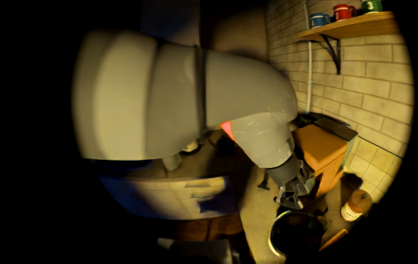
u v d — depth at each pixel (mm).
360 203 209
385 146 259
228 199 799
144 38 70
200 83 85
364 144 362
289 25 813
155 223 671
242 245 594
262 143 182
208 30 1017
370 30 244
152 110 65
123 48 53
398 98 217
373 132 327
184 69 84
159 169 632
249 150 196
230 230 759
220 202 785
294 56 841
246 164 729
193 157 799
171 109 74
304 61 748
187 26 682
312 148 346
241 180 597
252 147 189
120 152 54
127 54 54
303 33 477
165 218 683
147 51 67
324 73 600
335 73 525
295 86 886
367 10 200
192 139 95
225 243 290
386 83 266
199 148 892
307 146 362
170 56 81
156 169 626
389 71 246
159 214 655
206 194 724
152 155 77
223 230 756
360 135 394
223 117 100
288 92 153
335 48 493
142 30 588
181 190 658
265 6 1083
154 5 568
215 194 746
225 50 1106
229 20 1046
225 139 831
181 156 799
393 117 238
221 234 709
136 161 817
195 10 668
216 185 725
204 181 690
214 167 707
